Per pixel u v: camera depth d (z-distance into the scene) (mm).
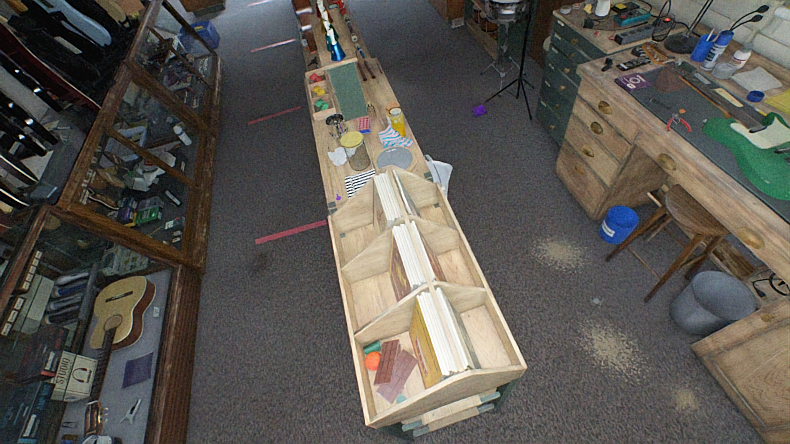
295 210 2679
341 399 1839
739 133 1312
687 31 1730
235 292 2317
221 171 3072
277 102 3605
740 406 1512
